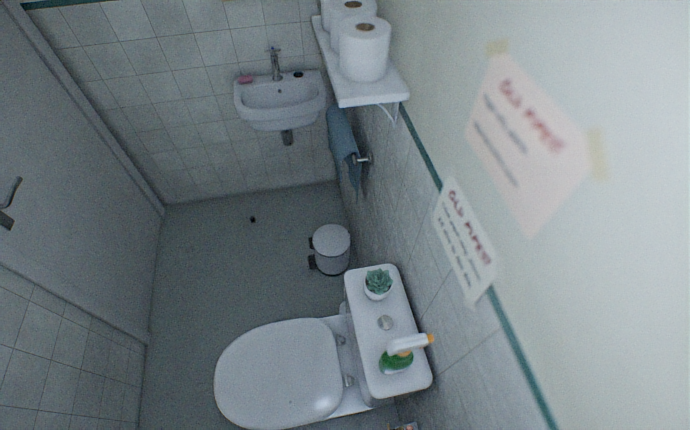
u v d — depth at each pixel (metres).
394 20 0.746
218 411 1.500
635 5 0.243
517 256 0.448
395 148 0.901
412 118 0.746
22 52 1.133
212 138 1.821
